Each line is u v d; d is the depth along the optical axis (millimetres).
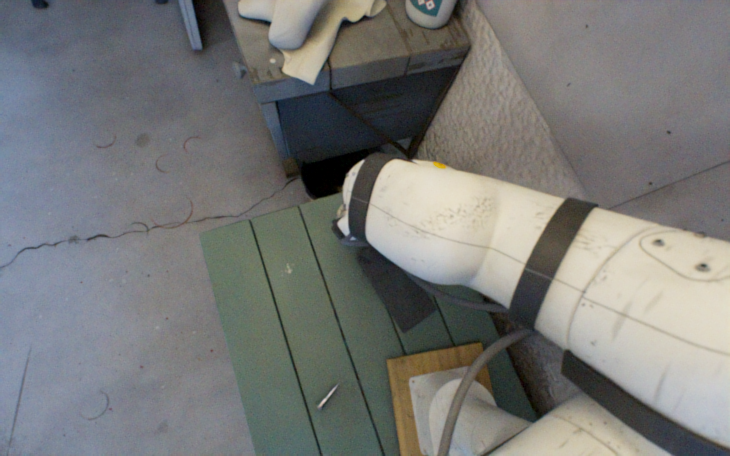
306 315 557
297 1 397
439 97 652
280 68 443
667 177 322
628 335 114
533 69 430
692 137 293
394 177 205
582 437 142
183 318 1009
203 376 971
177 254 1063
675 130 303
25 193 1044
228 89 1283
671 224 333
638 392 118
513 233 165
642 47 307
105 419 900
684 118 294
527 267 144
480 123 572
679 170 310
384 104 611
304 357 537
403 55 487
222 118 1240
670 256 114
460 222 166
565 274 136
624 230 131
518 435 165
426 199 176
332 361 542
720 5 251
